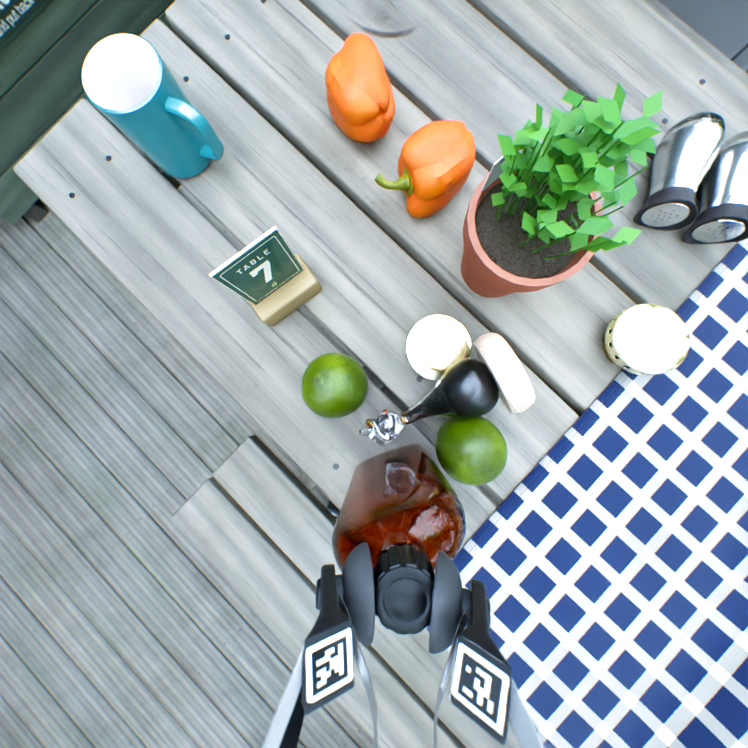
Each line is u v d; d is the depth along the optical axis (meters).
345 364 0.287
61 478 1.116
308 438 0.348
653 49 0.356
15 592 1.104
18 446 1.128
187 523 0.642
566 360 0.341
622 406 0.332
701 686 0.308
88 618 1.091
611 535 0.326
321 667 0.104
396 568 0.131
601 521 0.327
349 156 0.363
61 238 1.165
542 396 0.340
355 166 0.362
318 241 0.359
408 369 0.347
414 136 0.287
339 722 1.035
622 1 0.360
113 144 0.375
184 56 0.378
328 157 0.364
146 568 1.093
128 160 0.374
